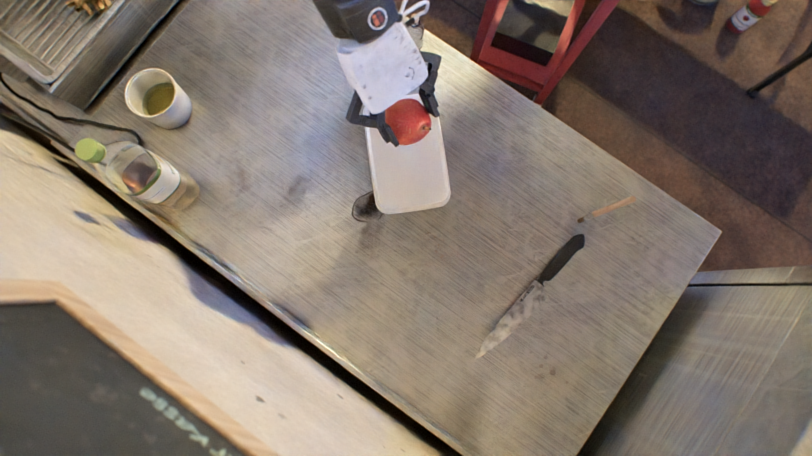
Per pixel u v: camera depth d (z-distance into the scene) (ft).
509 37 5.221
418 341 2.978
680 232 3.071
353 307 3.005
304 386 2.337
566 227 3.074
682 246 3.059
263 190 3.101
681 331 2.959
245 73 3.206
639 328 2.991
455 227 3.072
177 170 2.842
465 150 3.139
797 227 5.996
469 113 3.172
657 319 2.998
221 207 3.086
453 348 2.973
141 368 1.272
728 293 2.781
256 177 3.112
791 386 1.984
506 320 2.973
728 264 5.932
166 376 1.302
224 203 3.089
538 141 3.148
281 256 3.045
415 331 2.986
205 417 1.256
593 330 2.989
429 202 2.866
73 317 1.292
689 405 2.460
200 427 1.219
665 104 6.204
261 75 3.204
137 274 2.189
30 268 1.528
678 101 6.210
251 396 1.789
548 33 5.207
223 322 2.395
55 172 2.811
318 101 3.181
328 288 3.020
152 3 3.162
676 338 2.958
